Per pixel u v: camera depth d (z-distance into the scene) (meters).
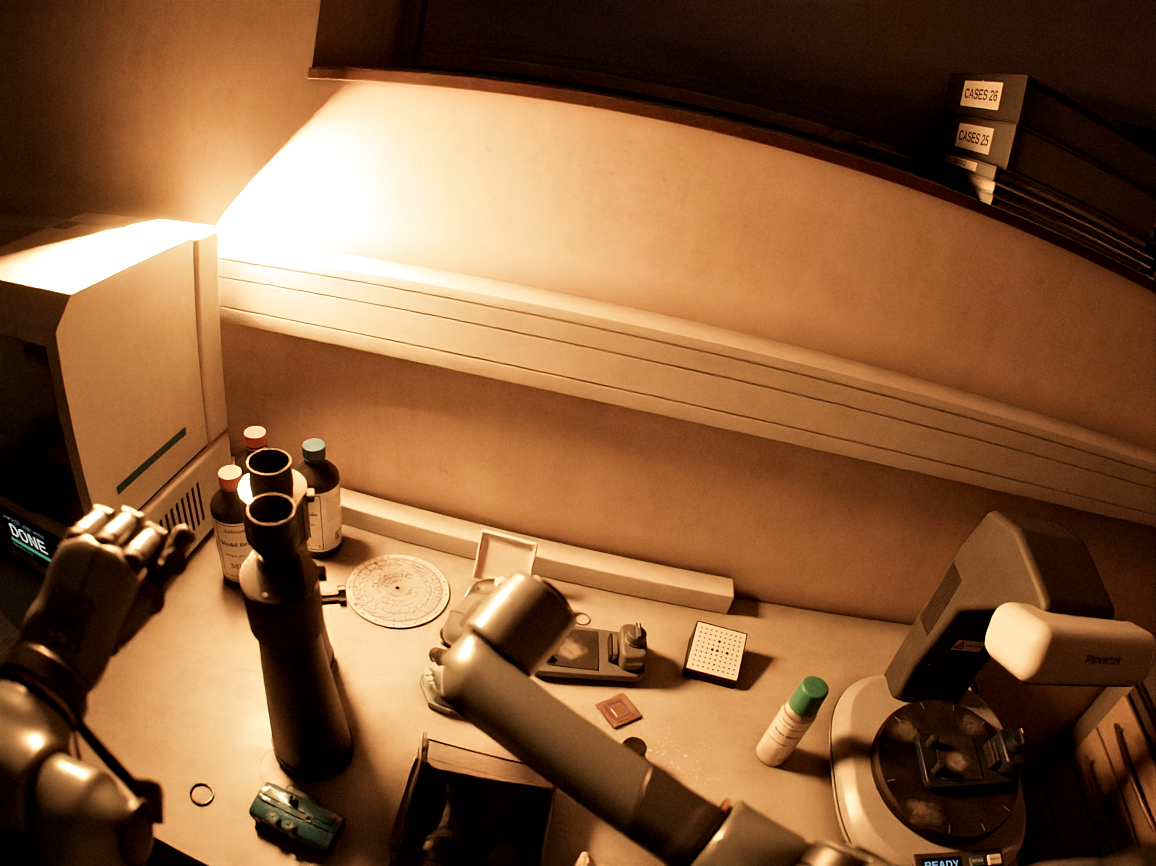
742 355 0.801
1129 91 0.751
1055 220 0.664
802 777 0.737
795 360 0.797
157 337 0.722
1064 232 0.672
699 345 0.804
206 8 0.729
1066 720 1.113
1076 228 0.668
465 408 0.963
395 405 0.979
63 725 0.270
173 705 0.663
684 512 0.987
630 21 0.889
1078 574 0.564
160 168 0.854
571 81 0.942
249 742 0.654
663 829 0.405
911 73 0.847
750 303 0.830
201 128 0.817
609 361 0.831
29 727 0.241
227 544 0.821
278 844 0.550
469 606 0.674
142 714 0.634
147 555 0.380
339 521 0.959
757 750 0.766
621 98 0.749
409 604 0.911
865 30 0.831
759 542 0.993
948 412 0.789
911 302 0.791
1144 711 0.884
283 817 0.558
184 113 0.809
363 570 0.952
